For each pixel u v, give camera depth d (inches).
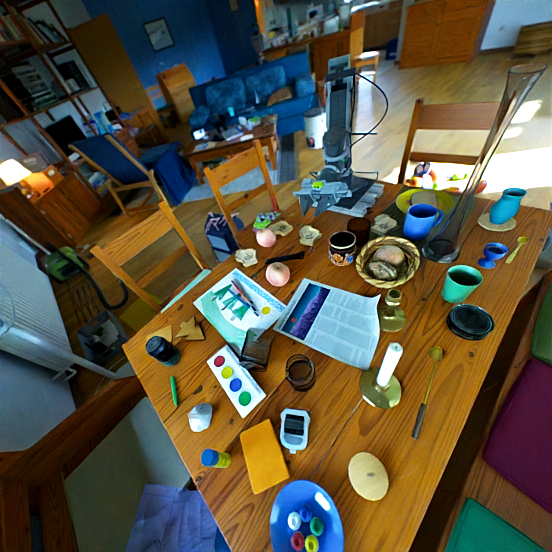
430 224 28.83
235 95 149.11
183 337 29.90
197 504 27.00
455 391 19.64
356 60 167.43
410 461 17.53
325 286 29.80
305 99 133.67
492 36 155.36
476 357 20.87
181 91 229.98
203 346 28.33
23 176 99.34
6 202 99.11
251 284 33.07
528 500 22.13
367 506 16.56
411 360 21.95
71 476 32.14
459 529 21.46
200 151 114.60
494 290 24.38
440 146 98.49
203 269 54.66
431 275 27.26
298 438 19.48
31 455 30.59
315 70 187.29
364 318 25.74
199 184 131.64
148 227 43.43
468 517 21.78
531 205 66.93
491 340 21.46
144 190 145.68
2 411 40.96
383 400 20.10
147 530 26.20
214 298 33.01
